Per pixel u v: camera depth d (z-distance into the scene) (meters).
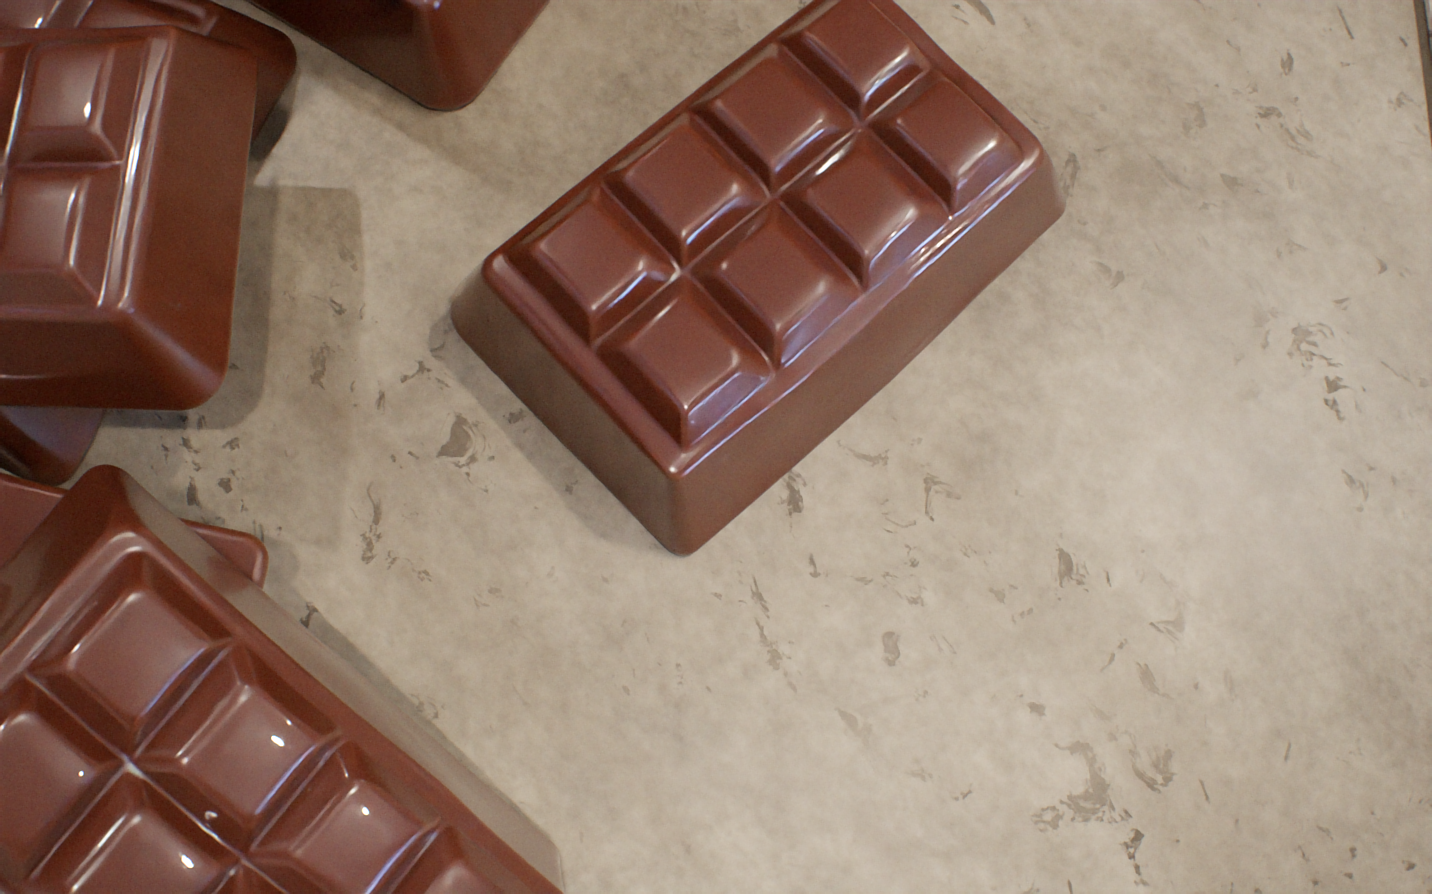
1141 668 0.394
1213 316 0.420
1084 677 0.394
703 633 0.396
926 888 0.380
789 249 0.369
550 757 0.387
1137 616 0.398
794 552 0.402
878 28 0.385
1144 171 0.431
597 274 0.367
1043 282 0.422
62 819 0.273
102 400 0.350
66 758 0.273
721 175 0.374
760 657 0.394
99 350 0.331
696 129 0.380
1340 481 0.408
